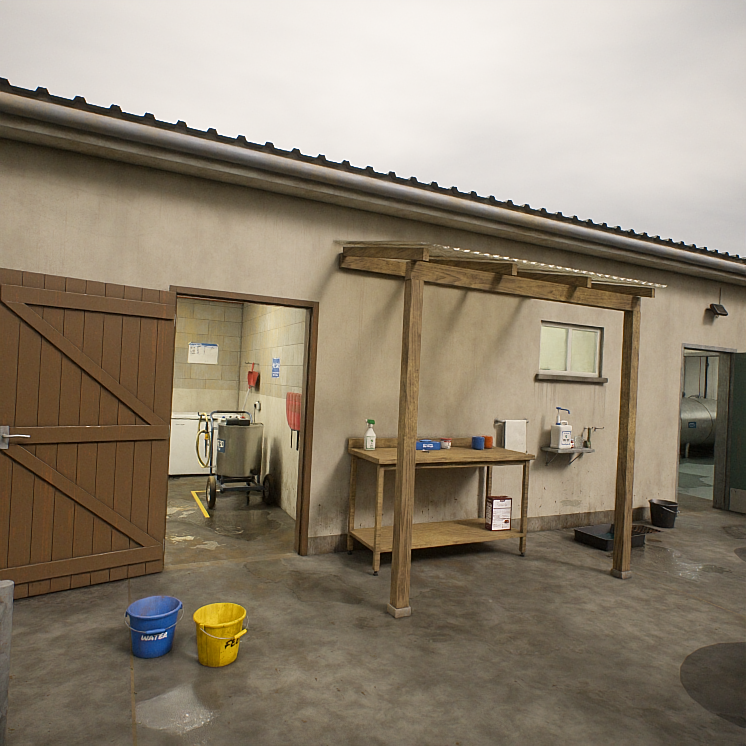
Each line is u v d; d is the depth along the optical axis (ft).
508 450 15.776
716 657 9.741
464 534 14.625
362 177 13.623
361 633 10.016
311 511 14.275
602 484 19.032
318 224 14.249
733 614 11.704
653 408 20.157
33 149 11.425
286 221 13.866
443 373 16.038
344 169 13.778
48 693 7.737
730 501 22.063
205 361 26.263
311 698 7.917
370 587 12.257
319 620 10.470
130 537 12.074
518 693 8.299
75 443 11.319
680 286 20.740
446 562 14.215
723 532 18.729
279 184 13.139
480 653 9.480
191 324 25.955
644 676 8.971
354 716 7.542
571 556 15.230
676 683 8.801
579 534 16.702
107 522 11.758
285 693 8.011
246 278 13.437
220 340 26.564
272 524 17.050
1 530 10.525
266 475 19.754
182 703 7.652
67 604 10.648
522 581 13.089
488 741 7.147
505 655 9.452
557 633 10.397
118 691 7.864
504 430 16.897
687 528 19.050
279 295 13.813
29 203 11.407
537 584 12.937
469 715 7.689
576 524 18.506
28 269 11.416
